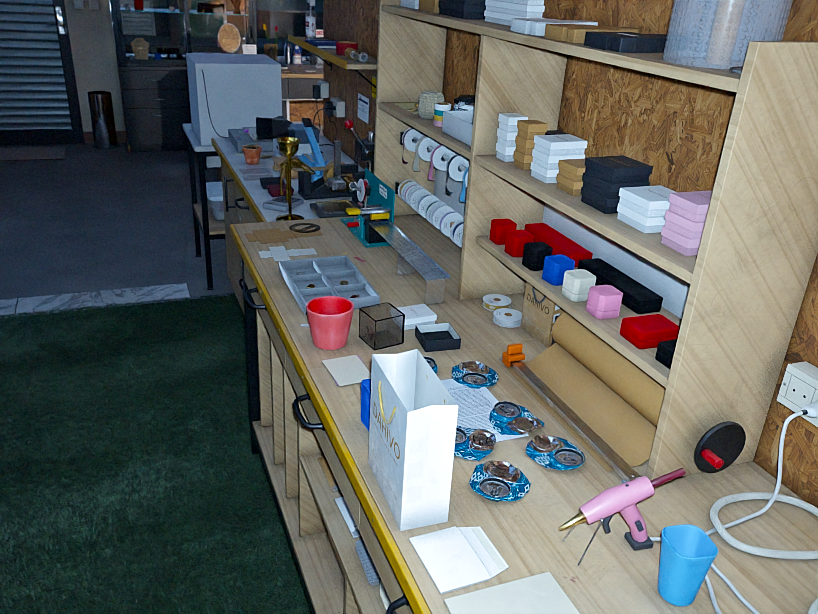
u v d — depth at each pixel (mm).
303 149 3424
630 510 1112
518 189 1896
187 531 2406
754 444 1363
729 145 1057
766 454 1360
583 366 1594
